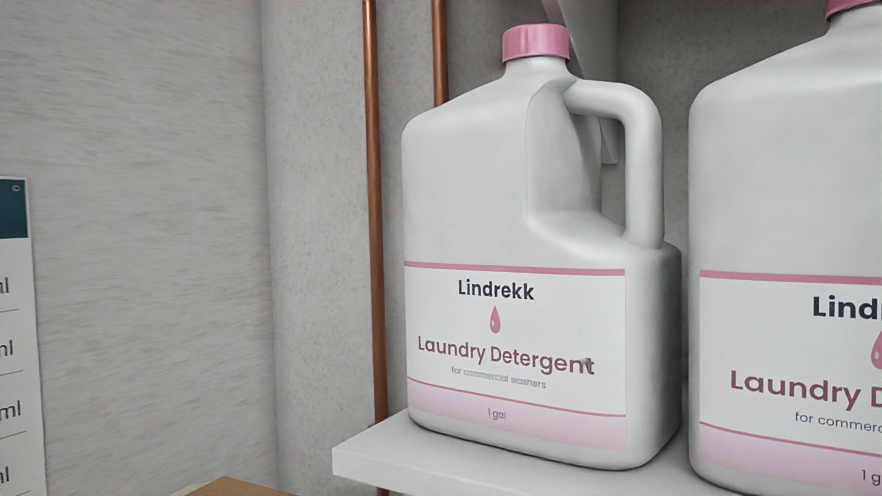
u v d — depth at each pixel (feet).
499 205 1.292
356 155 2.441
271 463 2.737
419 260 1.434
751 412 1.075
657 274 1.236
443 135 1.365
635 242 1.297
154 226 2.231
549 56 1.385
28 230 1.858
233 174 2.539
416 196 1.429
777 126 1.026
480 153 1.311
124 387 2.137
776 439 1.054
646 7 1.846
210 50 2.435
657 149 1.283
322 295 2.579
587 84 1.351
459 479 1.210
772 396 1.054
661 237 1.296
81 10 1.999
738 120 1.061
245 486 1.978
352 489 2.561
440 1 2.068
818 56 1.035
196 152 2.383
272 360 2.736
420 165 1.413
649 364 1.214
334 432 2.592
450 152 1.357
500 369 1.313
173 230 2.299
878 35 1.011
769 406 1.057
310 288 2.611
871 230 0.966
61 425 1.956
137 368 2.179
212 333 2.456
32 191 1.876
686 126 1.809
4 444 1.806
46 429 1.917
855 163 0.972
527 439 1.287
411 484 1.269
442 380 1.407
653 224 1.285
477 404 1.354
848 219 0.981
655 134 1.279
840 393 1.000
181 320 2.332
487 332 1.327
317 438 2.644
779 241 1.035
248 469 2.623
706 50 1.769
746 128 1.054
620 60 1.894
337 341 2.552
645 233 1.287
